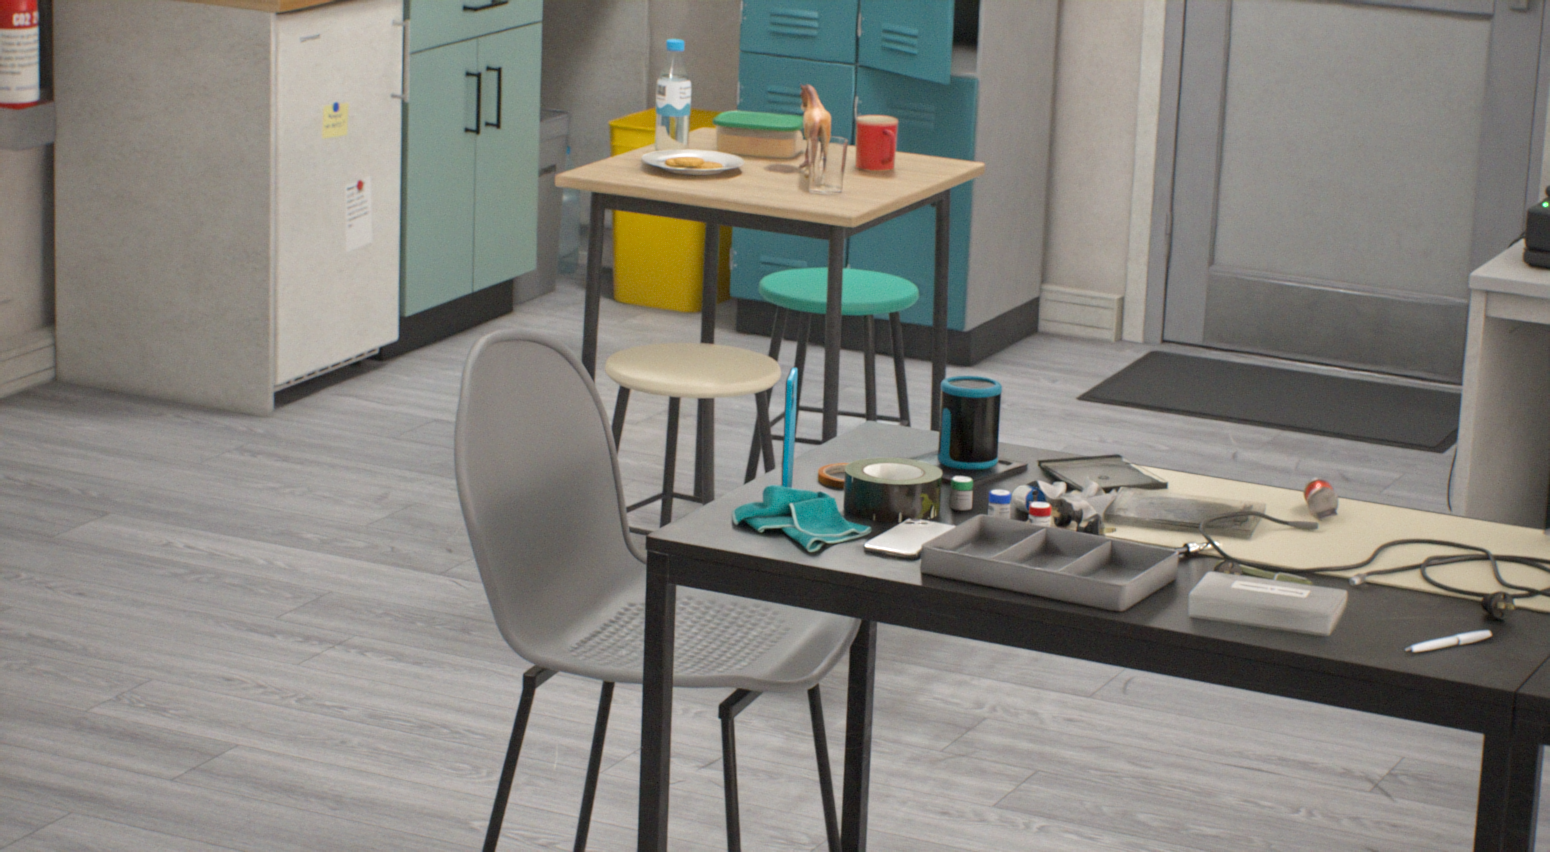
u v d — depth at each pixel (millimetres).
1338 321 8769
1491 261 6478
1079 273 9025
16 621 6613
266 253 7909
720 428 8068
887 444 5156
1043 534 4673
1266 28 8708
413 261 8446
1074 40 8901
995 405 5001
